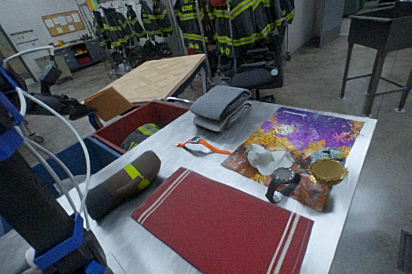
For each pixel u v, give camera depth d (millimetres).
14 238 566
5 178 274
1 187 274
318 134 685
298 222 441
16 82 453
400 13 2022
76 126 3417
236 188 549
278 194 522
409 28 1693
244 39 2687
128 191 564
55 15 7485
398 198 1371
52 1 7345
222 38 2860
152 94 1747
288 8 3359
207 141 775
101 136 1283
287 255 393
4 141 272
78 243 341
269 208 482
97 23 4640
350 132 659
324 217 450
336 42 4549
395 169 1561
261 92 3145
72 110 511
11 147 281
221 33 2824
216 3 2465
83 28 8224
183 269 417
